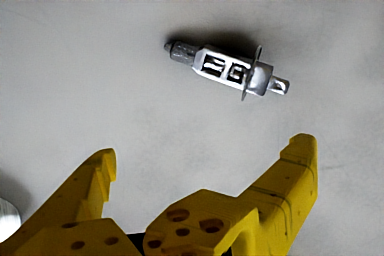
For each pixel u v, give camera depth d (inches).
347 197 12.41
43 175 12.32
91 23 10.94
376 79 11.30
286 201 7.54
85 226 6.68
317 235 12.83
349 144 11.89
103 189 9.00
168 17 10.87
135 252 6.20
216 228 6.44
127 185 12.38
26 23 10.96
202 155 12.05
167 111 11.66
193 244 6.18
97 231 6.53
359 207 12.51
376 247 12.93
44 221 7.78
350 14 10.79
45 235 6.66
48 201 8.22
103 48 11.14
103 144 11.99
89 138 11.94
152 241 6.40
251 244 6.85
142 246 6.67
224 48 11.10
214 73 10.84
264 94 10.78
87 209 8.20
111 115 11.71
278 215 7.33
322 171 12.16
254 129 11.79
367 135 11.80
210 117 11.70
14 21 10.95
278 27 10.91
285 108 11.59
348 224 12.69
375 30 10.90
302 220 7.98
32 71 11.36
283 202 7.50
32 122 11.81
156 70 11.30
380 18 10.81
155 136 11.89
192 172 12.22
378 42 11.00
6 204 12.60
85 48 11.14
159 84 11.42
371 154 11.98
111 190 12.44
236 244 6.92
